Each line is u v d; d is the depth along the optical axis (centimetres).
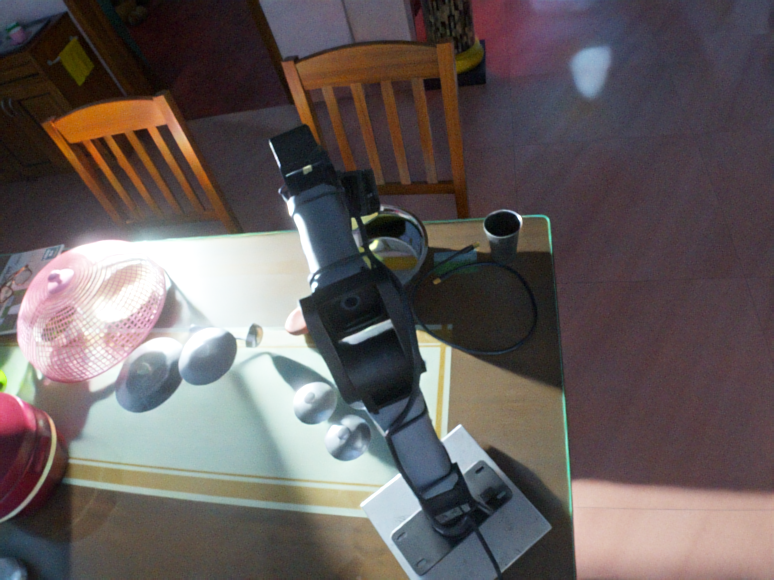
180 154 285.1
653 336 162.5
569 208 200.6
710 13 258.1
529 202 206.9
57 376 103.8
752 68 226.0
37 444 84.7
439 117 251.7
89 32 256.6
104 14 263.2
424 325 93.9
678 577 123.2
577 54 259.0
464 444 79.4
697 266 173.4
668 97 225.9
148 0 454.5
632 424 148.3
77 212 276.5
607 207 196.8
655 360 157.8
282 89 300.9
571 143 221.5
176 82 340.2
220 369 74.9
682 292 169.0
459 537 70.3
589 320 171.0
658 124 217.2
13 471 79.5
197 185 263.7
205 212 155.2
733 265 170.4
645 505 135.0
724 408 144.5
